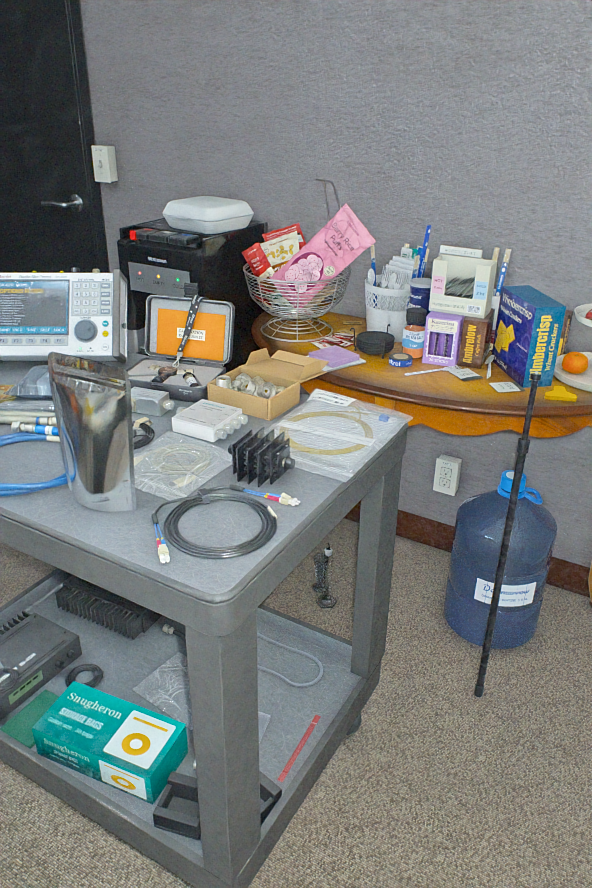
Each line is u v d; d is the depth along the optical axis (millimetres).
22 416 1328
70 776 1358
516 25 1704
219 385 1403
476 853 1469
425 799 1578
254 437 1169
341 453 1229
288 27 1988
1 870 1429
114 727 1420
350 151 2037
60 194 2673
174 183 2394
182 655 1708
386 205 2045
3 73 2583
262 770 1427
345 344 1979
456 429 1714
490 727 1754
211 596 902
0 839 1487
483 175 1877
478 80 1794
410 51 1849
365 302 2201
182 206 2060
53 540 1032
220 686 970
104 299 1554
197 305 1506
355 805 1563
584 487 2072
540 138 1773
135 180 2473
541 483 2137
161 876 1421
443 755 1680
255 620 1012
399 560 2357
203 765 1072
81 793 1335
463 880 1419
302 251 1946
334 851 1470
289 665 1682
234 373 1473
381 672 1913
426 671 1918
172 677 1646
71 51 2393
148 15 2197
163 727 1419
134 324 2226
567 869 1441
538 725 1761
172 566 954
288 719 1541
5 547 2403
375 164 2014
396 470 1399
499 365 1838
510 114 1787
